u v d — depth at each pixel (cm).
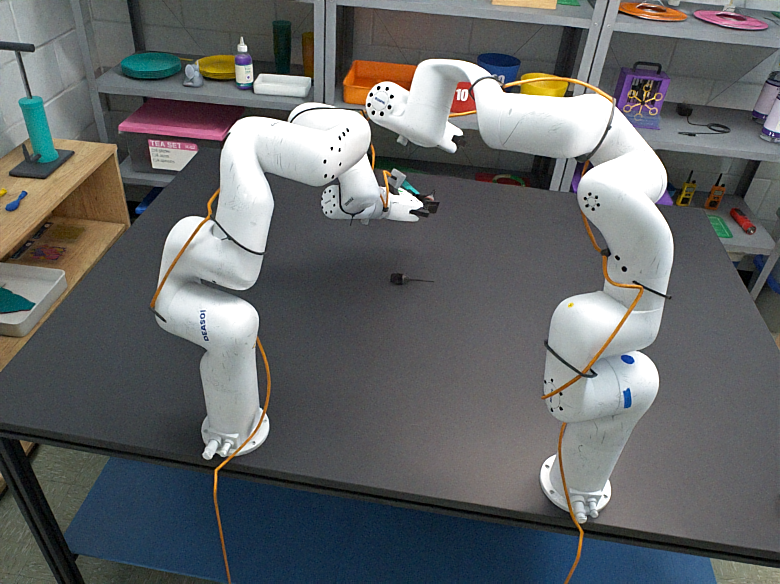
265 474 112.2
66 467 199.6
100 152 221.0
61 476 196.8
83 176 207.0
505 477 112.7
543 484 110.7
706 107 249.2
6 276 213.1
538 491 110.7
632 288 84.1
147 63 243.2
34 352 130.8
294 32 253.1
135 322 140.3
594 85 208.6
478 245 174.2
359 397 126.2
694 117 239.2
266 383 127.8
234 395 105.7
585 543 163.5
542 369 135.8
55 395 121.8
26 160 201.7
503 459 115.9
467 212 188.6
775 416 128.4
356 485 109.9
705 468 116.7
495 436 120.2
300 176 95.3
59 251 224.9
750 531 106.3
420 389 129.0
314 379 129.5
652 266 83.5
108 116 287.0
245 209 93.1
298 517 164.9
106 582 170.8
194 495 168.3
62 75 247.2
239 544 157.8
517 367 135.9
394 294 154.1
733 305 158.7
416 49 254.5
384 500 113.0
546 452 117.7
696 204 262.9
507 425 122.5
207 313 97.4
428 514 167.9
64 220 244.6
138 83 233.3
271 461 112.6
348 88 224.5
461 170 275.1
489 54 245.5
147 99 278.9
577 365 86.8
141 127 243.1
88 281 151.2
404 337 141.6
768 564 107.3
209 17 256.2
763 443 122.3
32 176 202.5
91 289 148.8
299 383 128.3
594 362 85.3
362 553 157.8
